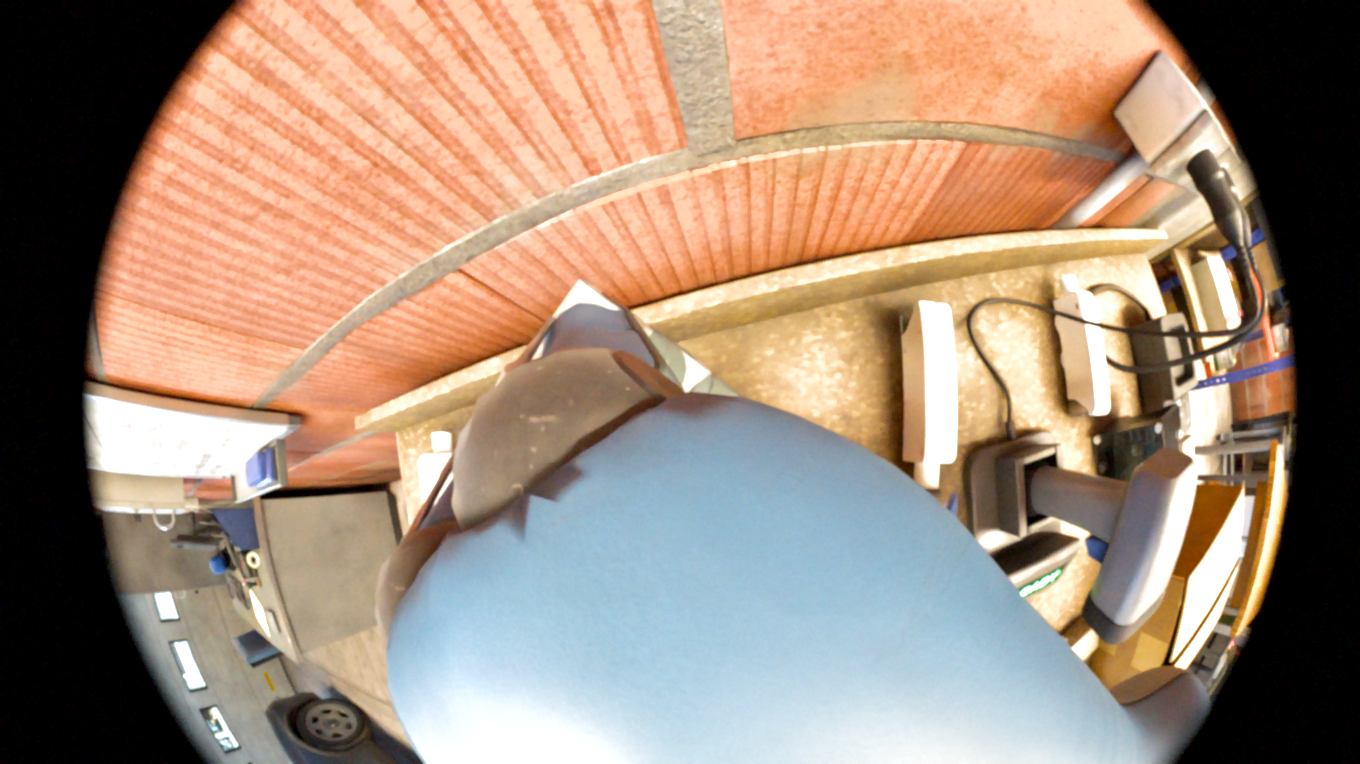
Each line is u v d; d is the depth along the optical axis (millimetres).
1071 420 232
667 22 79
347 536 989
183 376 94
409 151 97
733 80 110
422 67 65
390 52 52
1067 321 223
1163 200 130
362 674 1305
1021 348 250
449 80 76
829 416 274
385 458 731
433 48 60
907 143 153
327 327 178
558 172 144
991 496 229
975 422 253
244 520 538
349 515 1032
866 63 99
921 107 122
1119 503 105
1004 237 206
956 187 198
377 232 129
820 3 72
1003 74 86
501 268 203
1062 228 219
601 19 74
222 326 102
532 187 148
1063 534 200
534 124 112
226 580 725
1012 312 254
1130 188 143
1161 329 159
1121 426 191
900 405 266
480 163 121
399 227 134
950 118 127
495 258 191
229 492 566
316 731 849
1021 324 251
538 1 60
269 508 660
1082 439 227
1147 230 165
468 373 260
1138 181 125
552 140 124
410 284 181
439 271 182
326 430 387
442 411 314
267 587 559
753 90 116
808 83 113
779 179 182
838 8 73
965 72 93
